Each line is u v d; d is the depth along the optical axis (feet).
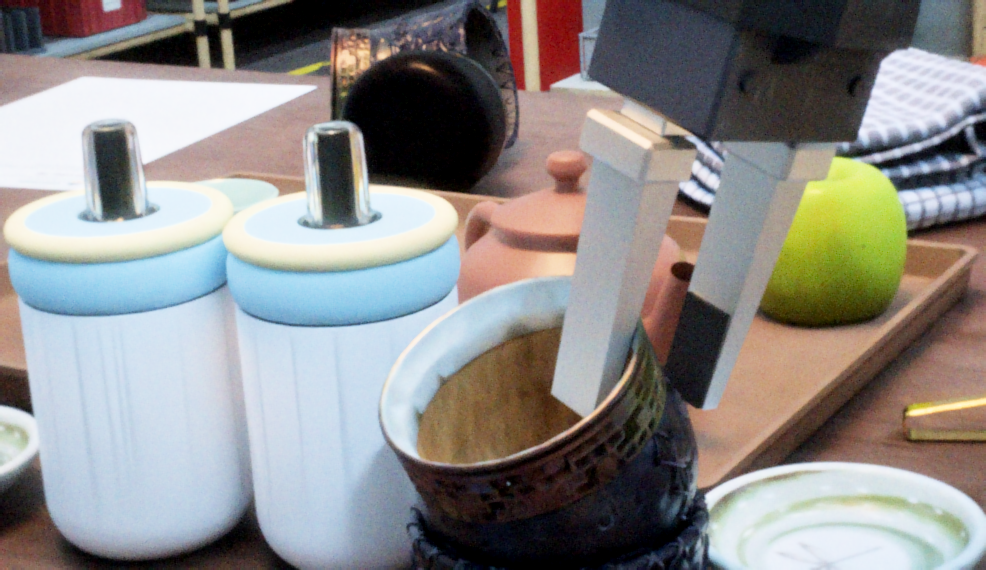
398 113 3.564
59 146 4.309
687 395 1.959
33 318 2.176
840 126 1.806
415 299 2.072
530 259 2.526
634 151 1.737
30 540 2.336
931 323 2.858
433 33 3.802
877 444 2.469
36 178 4.040
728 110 1.703
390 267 2.052
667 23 1.733
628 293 1.806
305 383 2.081
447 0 20.513
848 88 1.790
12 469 2.363
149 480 2.195
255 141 4.260
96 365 2.152
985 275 3.091
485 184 3.801
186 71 5.060
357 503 2.116
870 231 2.808
